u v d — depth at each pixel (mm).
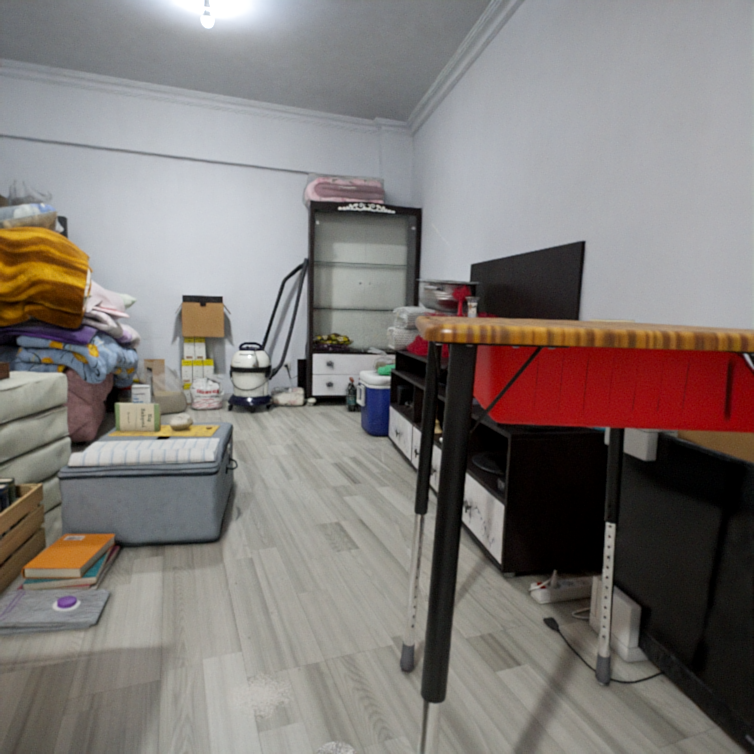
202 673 1274
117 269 4400
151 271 4495
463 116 3669
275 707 1173
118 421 2367
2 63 3838
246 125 4558
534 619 1538
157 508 1899
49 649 1344
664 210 1768
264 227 4783
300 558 1868
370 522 2200
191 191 4528
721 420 665
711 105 1578
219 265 4686
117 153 4294
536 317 2582
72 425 3150
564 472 1726
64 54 3718
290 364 5029
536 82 2641
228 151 4532
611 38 2051
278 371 4996
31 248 2772
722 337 549
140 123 4269
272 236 4818
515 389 671
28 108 3990
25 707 1152
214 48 3566
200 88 4238
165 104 4316
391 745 1080
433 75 3880
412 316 3083
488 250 3229
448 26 3204
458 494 614
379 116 4741
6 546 1617
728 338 548
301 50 3559
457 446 608
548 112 2524
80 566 1605
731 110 1509
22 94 3966
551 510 1735
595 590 1486
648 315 1841
